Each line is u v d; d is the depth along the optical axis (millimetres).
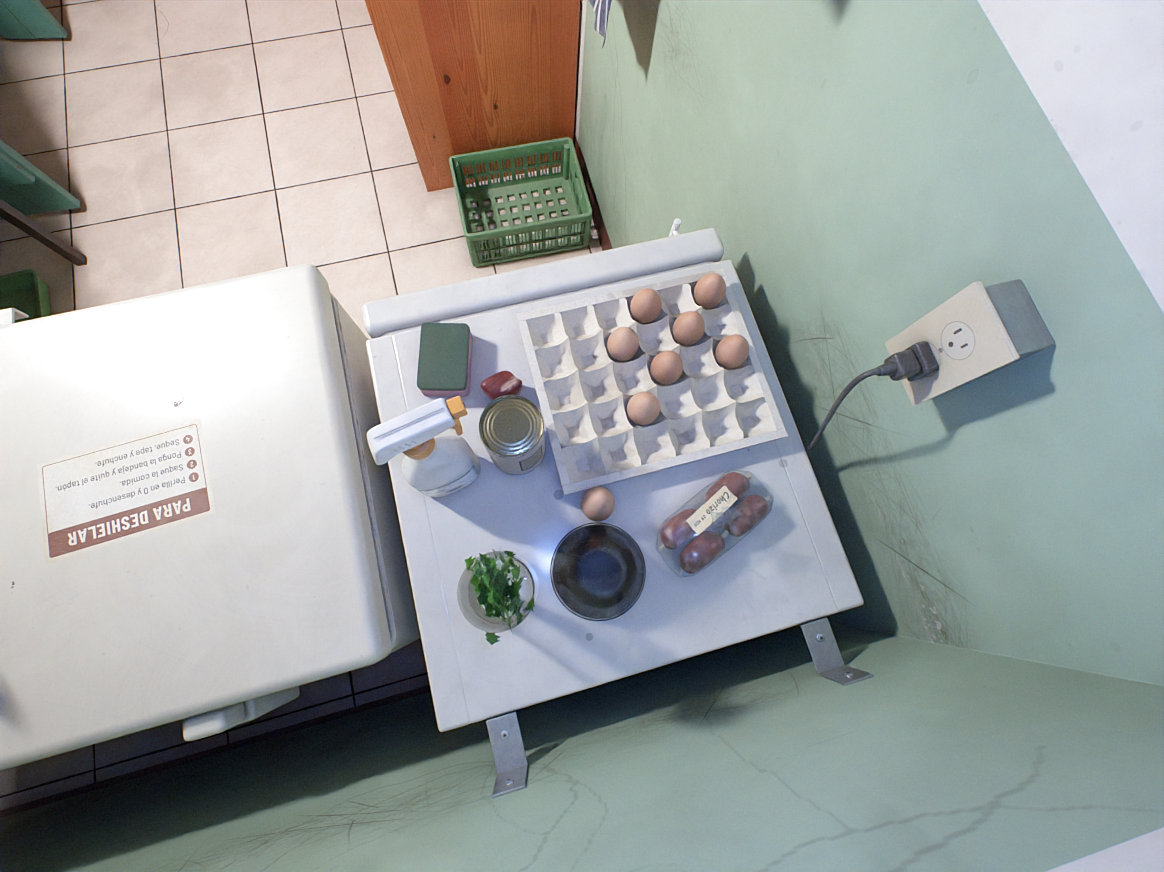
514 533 647
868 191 547
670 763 489
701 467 677
